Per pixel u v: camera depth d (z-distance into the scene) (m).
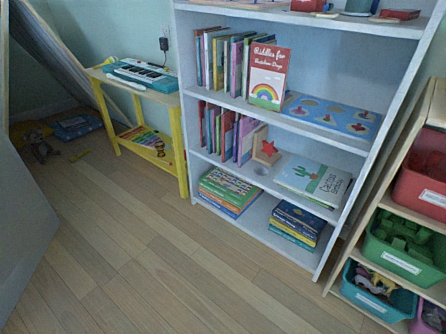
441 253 0.785
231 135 1.064
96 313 0.966
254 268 1.130
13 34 1.753
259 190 1.342
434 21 0.470
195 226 1.310
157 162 1.492
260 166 1.059
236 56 0.848
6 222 0.956
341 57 0.858
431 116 0.519
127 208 1.399
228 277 1.094
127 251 1.184
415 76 0.780
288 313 0.983
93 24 1.718
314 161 1.071
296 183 0.955
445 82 0.695
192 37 0.945
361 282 0.969
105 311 0.973
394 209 0.669
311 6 0.666
